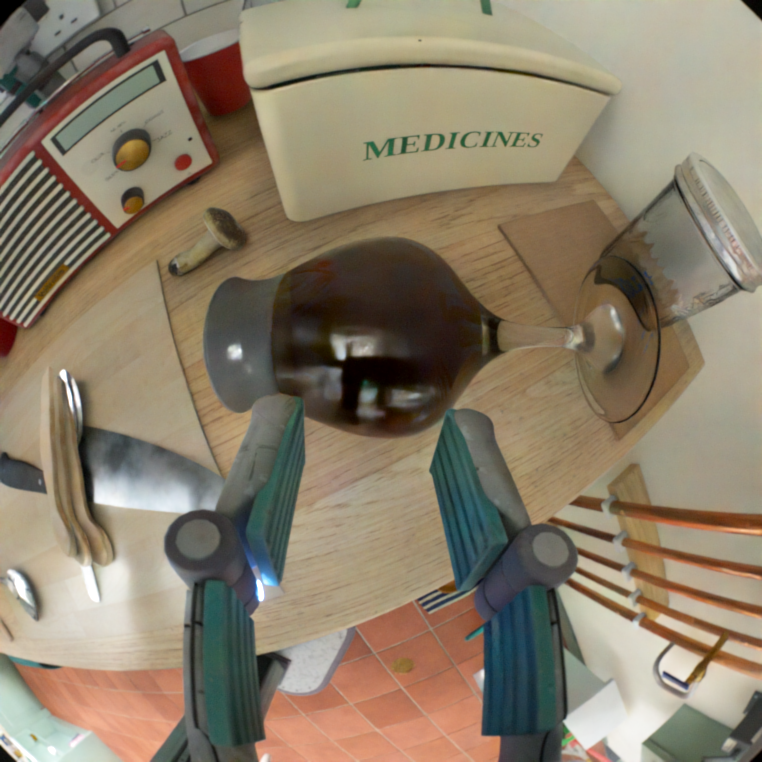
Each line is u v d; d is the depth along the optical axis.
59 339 0.187
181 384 0.187
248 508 0.059
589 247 0.222
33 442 0.168
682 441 0.301
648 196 0.218
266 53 0.083
